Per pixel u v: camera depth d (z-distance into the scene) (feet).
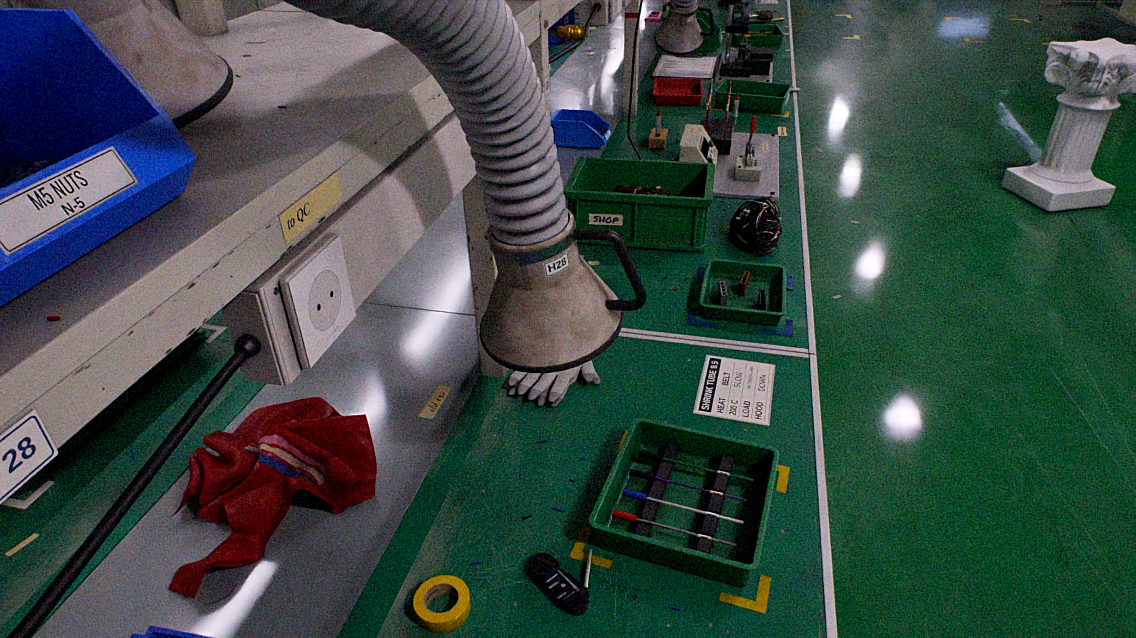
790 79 8.472
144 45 1.985
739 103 7.526
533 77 2.153
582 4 10.305
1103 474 6.796
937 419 7.478
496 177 2.339
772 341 4.112
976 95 16.511
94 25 1.915
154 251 1.509
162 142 1.603
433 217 2.730
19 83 1.651
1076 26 21.973
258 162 1.921
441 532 3.025
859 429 7.377
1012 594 5.754
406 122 2.446
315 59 2.830
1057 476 6.787
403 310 4.473
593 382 3.806
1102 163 13.037
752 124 6.130
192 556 2.954
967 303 9.291
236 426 3.610
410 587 2.805
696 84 8.177
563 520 3.065
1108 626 5.507
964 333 8.741
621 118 7.426
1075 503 6.513
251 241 1.724
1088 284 9.614
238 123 2.196
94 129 1.674
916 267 10.083
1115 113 15.281
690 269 4.814
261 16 3.568
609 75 8.789
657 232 4.994
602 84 8.475
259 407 3.729
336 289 2.046
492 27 1.814
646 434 3.379
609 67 9.095
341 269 2.060
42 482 3.313
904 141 14.170
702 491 3.166
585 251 5.054
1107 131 14.394
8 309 1.330
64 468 3.385
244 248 1.702
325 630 2.663
